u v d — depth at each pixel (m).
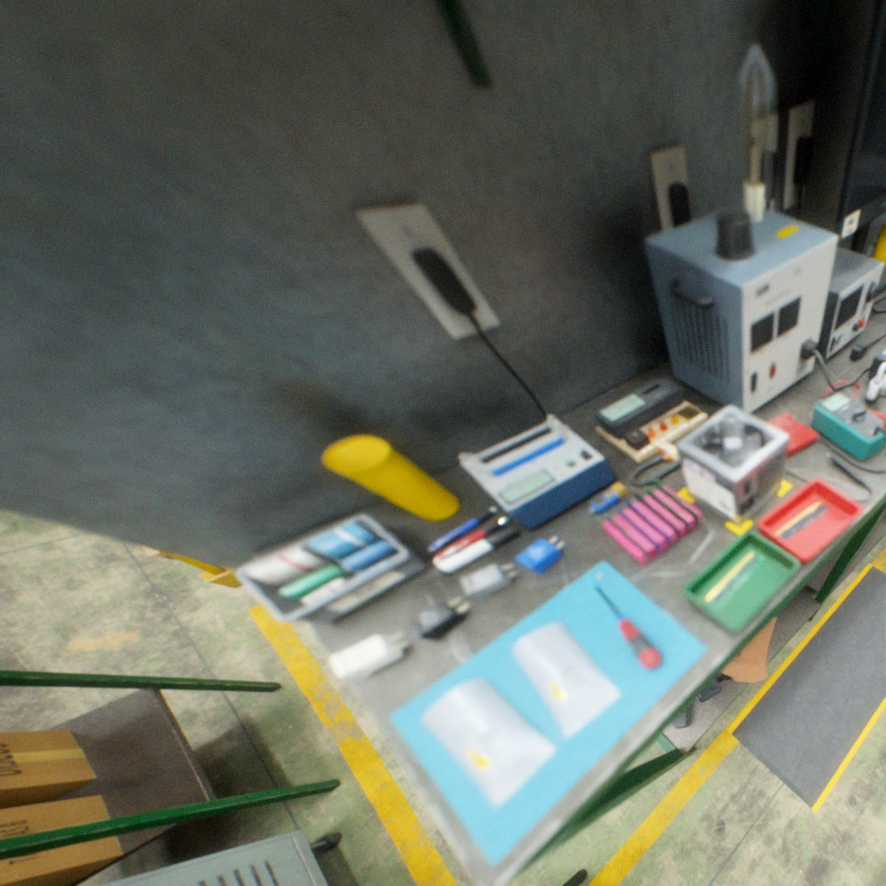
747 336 0.416
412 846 0.990
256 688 1.145
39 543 1.419
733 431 0.408
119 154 0.256
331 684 1.198
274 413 0.340
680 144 0.438
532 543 0.405
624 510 0.434
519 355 0.439
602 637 0.348
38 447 0.292
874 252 0.769
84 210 0.258
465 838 0.269
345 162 0.297
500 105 0.332
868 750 1.135
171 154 0.263
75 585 1.346
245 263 0.293
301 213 0.296
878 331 0.659
